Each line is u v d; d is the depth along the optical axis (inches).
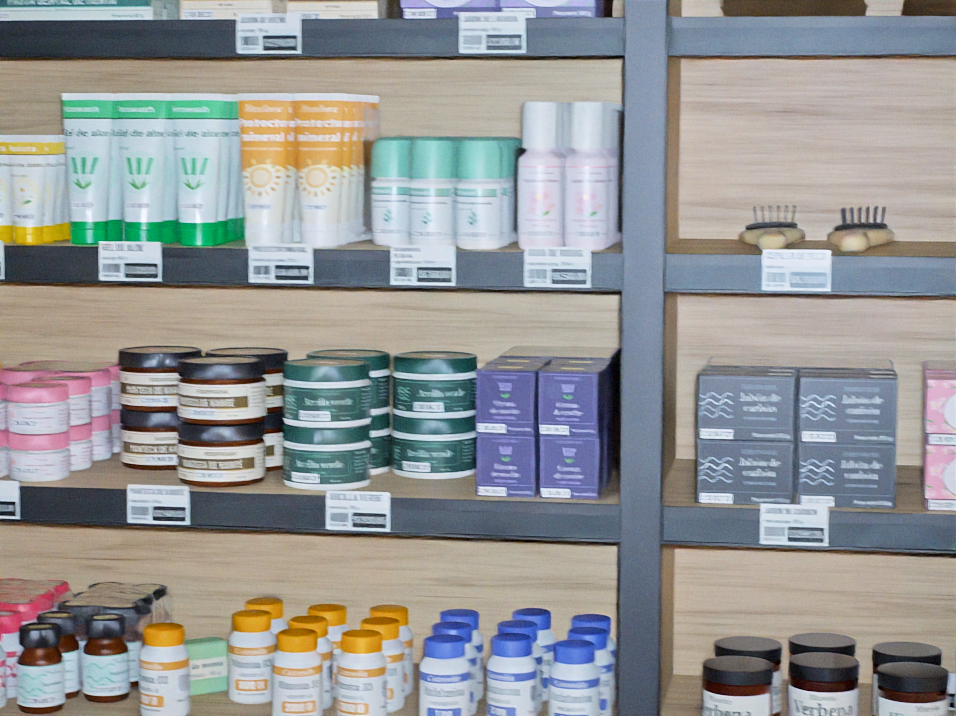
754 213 87.83
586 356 89.12
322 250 83.73
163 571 99.03
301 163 84.84
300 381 85.52
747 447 82.68
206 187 85.35
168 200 87.46
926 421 81.59
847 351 93.11
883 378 81.65
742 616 94.96
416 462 88.64
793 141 92.60
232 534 98.33
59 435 87.84
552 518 83.31
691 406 94.41
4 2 85.68
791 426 82.39
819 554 94.15
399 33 82.43
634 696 82.80
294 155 86.80
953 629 93.54
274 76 95.95
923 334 92.52
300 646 86.64
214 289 97.34
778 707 88.01
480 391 84.18
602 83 93.66
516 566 96.36
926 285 80.20
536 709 86.78
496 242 83.89
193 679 91.51
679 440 94.64
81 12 85.22
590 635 87.10
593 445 83.72
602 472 85.29
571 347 92.88
